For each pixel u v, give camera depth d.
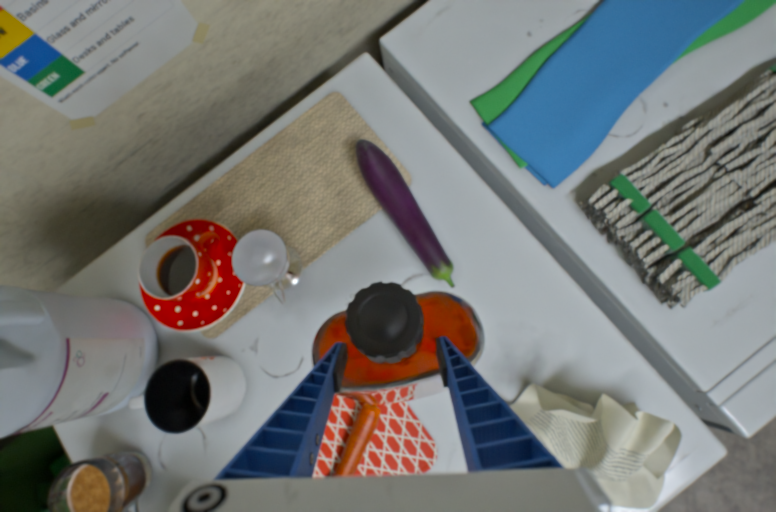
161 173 0.785
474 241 0.577
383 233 0.595
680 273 0.503
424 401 0.545
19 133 0.559
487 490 0.078
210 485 0.085
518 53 0.622
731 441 1.349
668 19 0.587
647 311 0.533
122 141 0.673
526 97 0.589
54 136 0.593
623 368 0.525
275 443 0.131
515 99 0.596
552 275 0.556
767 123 0.522
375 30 0.844
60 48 0.507
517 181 0.585
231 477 0.112
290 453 0.118
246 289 0.598
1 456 1.070
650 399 0.514
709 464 0.495
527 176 0.585
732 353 0.513
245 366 0.582
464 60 0.630
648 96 0.586
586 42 0.594
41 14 0.468
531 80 0.592
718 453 0.495
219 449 0.565
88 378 0.474
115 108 0.618
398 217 0.555
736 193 0.506
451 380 0.153
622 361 0.526
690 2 0.588
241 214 0.621
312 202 0.611
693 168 0.523
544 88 0.588
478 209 0.585
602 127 0.571
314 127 0.633
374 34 0.851
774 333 0.511
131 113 0.642
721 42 0.588
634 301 0.537
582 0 0.625
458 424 0.139
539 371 0.536
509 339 0.547
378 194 0.561
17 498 1.131
